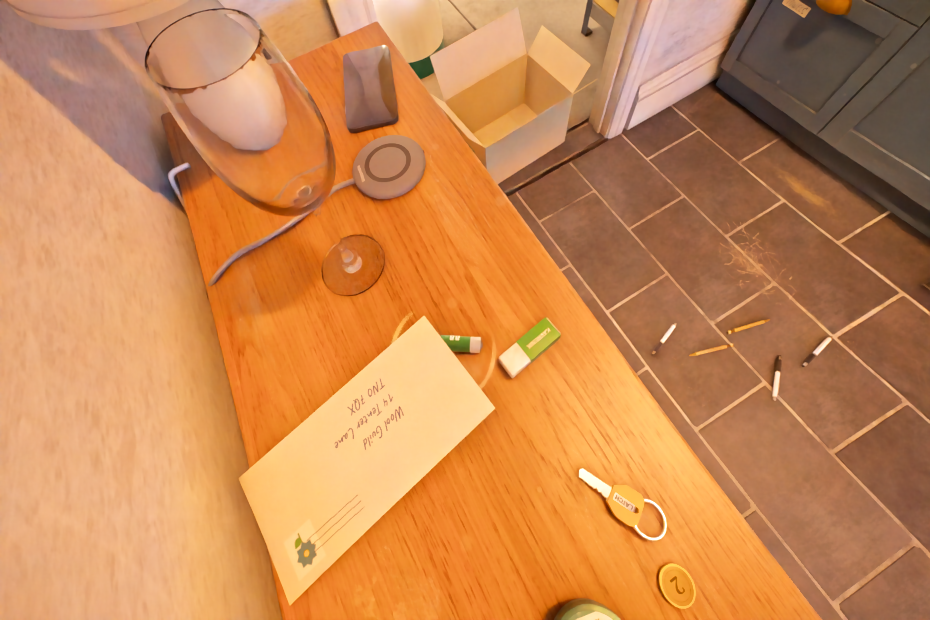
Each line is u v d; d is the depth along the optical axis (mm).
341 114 503
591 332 351
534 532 292
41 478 207
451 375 332
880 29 1062
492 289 378
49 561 194
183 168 469
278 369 366
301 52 720
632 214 1340
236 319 392
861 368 1072
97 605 204
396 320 375
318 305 390
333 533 301
